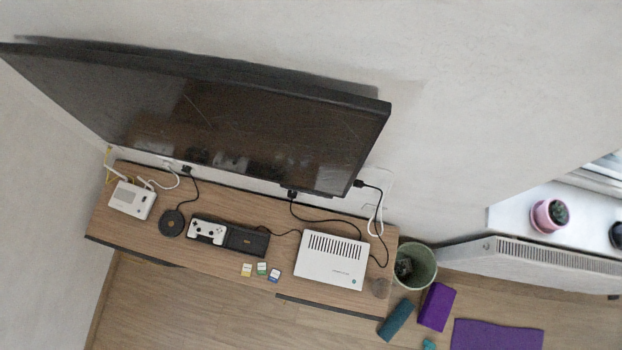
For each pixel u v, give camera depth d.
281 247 1.132
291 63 0.421
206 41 0.414
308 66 0.419
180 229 1.133
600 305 1.438
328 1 0.306
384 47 0.350
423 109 0.446
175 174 1.154
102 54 0.399
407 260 1.518
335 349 1.401
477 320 1.431
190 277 1.510
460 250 1.094
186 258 1.112
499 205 0.761
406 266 1.509
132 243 1.126
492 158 0.524
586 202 0.764
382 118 0.377
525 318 1.435
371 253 1.126
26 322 0.935
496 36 0.286
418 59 0.353
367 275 1.099
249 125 0.490
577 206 0.760
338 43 0.363
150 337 1.401
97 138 1.058
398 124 0.504
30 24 0.438
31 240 0.938
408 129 0.511
